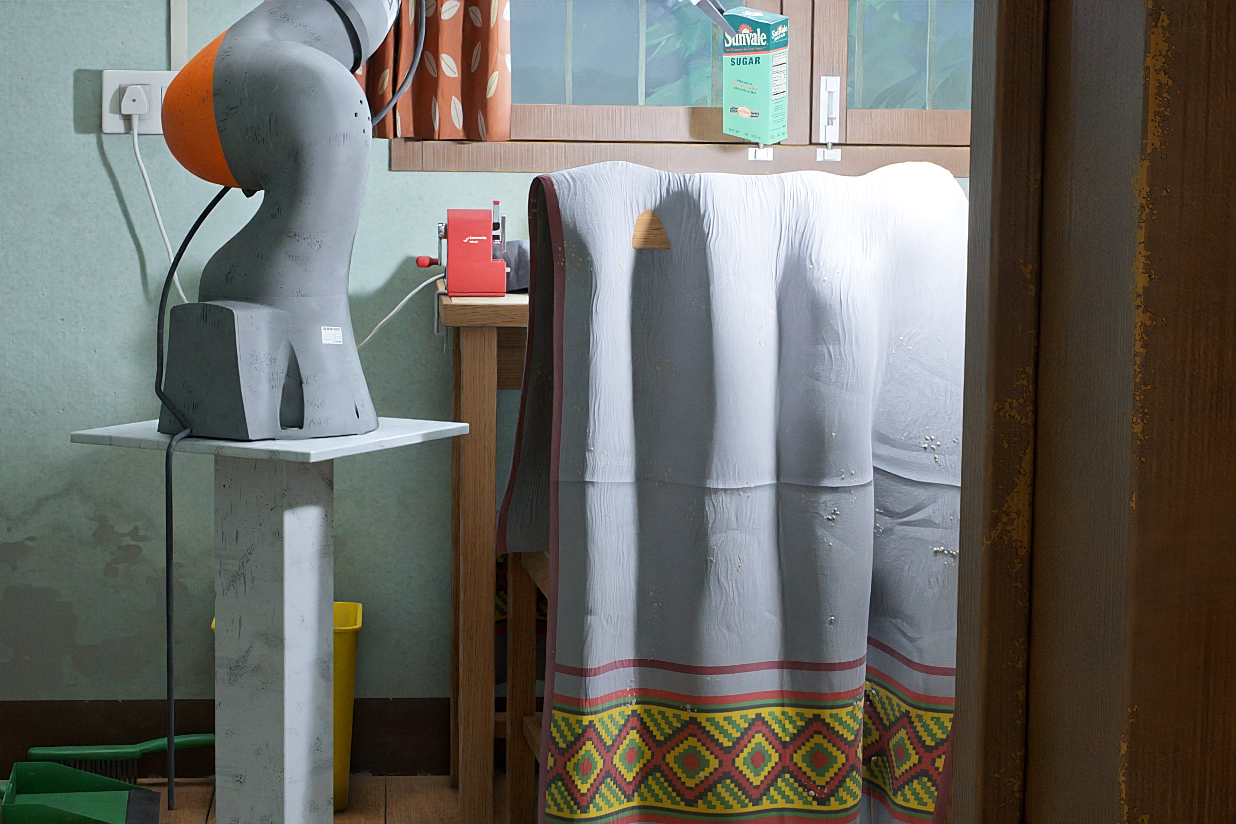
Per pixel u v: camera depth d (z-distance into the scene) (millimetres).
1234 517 523
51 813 3510
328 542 3026
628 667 3020
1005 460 595
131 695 3833
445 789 3807
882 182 2994
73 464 3787
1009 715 602
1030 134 588
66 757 3760
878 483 3048
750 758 3024
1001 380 593
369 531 3837
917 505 3001
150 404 3788
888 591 3053
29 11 3711
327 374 2921
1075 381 563
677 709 3017
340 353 2943
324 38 3031
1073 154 565
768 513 3032
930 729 3020
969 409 612
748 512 2994
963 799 617
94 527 3800
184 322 2878
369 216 3786
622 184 2953
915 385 2996
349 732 3660
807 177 2989
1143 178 514
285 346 2901
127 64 3731
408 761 3880
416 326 3810
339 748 3653
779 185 2987
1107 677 537
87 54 3724
